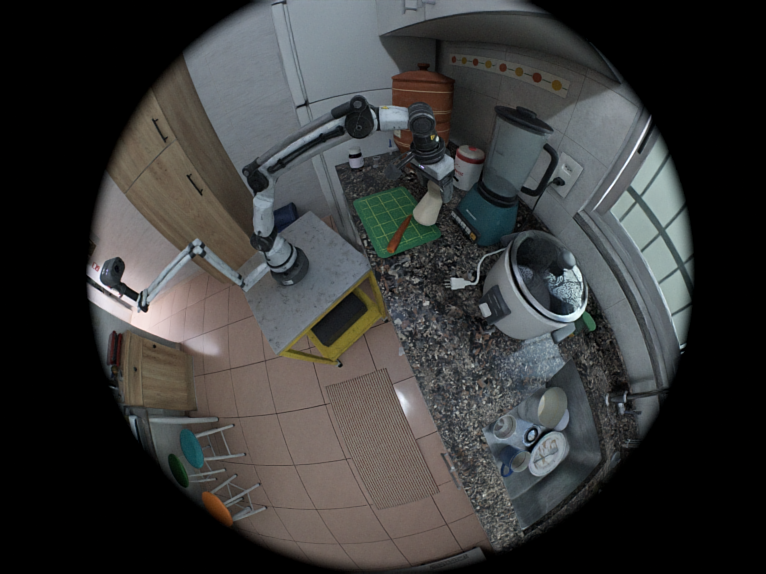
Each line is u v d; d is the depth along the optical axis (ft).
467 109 1.997
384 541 1.473
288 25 0.789
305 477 2.513
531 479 0.985
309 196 5.420
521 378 1.198
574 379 1.220
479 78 1.471
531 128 0.806
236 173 3.589
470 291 1.619
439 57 1.731
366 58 1.562
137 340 1.790
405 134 2.064
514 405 1.095
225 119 2.429
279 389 3.655
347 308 3.584
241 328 4.433
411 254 1.840
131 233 2.371
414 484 2.476
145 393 1.395
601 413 0.805
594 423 0.833
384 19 0.908
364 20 1.022
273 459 2.670
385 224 2.038
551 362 1.216
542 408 1.466
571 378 1.261
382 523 1.856
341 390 3.672
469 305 1.555
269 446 2.851
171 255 4.103
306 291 2.145
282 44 0.993
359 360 4.047
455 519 1.777
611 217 0.970
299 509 1.920
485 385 1.215
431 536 1.512
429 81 1.385
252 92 2.282
